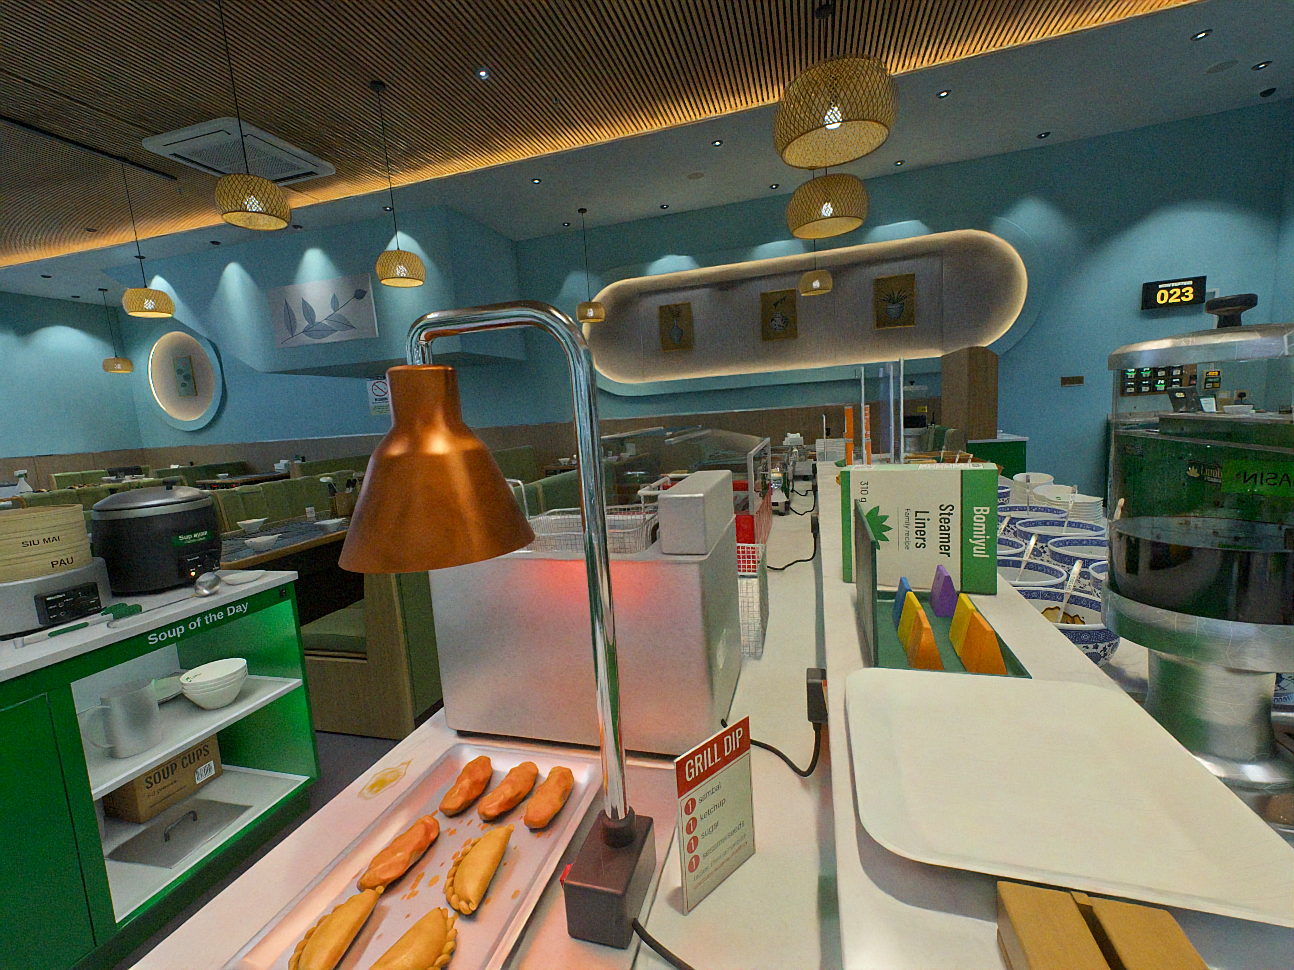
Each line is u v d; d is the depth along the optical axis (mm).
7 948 1210
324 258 6199
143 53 3386
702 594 662
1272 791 546
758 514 1520
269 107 3979
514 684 755
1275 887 255
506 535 488
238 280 6582
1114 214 5279
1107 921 228
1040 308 5482
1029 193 5439
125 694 1553
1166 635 560
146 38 3259
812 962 453
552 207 5969
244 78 3650
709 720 682
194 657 2006
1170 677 597
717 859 524
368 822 646
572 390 458
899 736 394
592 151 4769
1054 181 5371
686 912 499
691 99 4211
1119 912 231
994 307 5632
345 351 6296
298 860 598
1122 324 5376
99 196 5247
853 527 725
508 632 746
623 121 4455
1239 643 524
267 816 1748
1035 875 257
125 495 1665
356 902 494
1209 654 538
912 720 412
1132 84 4382
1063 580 998
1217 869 274
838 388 6170
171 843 1658
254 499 4116
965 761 364
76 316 8652
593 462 462
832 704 451
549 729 749
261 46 3364
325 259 6197
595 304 6109
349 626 2410
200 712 1699
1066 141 5303
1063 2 3510
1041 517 1468
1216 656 535
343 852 561
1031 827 308
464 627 765
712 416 6593
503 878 534
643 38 3522
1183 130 5064
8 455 7903
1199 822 297
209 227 5958
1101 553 1233
